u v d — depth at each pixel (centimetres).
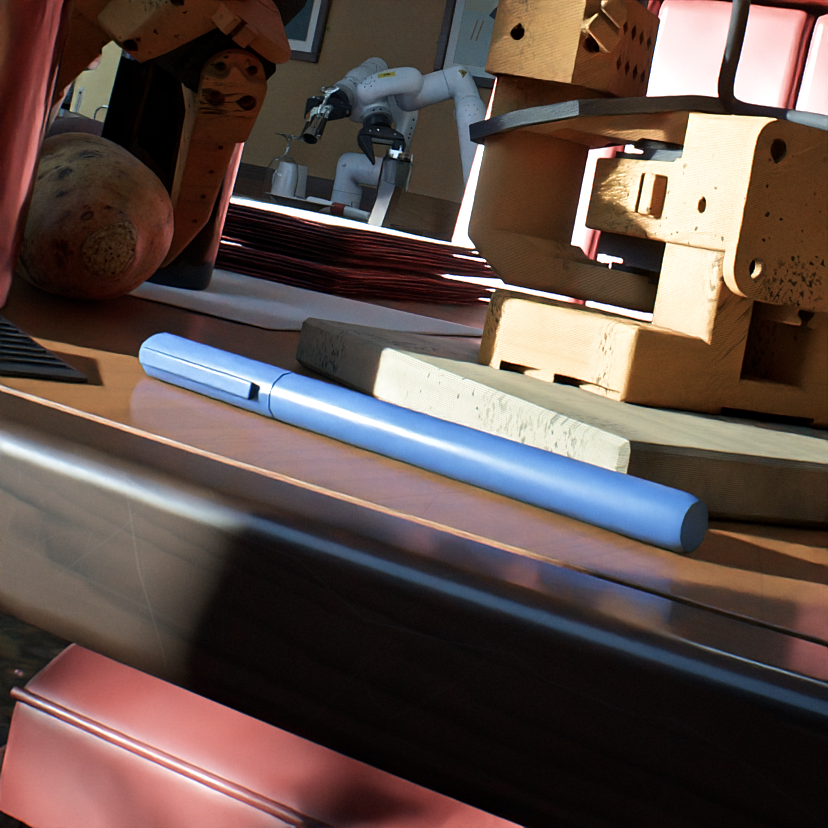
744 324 37.4
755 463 30.4
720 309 37.1
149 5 47.1
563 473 27.0
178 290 58.7
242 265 78.8
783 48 138.2
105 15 47.3
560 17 42.7
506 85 43.5
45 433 25.5
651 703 19.6
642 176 40.3
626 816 19.5
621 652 20.0
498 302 38.9
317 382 31.3
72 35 47.9
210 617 22.9
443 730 20.9
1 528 25.0
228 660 22.6
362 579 21.8
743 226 36.3
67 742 101.3
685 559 25.5
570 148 44.2
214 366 32.7
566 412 31.7
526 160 43.6
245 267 77.8
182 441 27.3
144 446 26.0
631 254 42.0
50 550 24.5
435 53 555.4
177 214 52.0
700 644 19.9
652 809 19.4
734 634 20.7
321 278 76.8
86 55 48.3
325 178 566.8
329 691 21.8
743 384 37.5
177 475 24.2
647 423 32.5
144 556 23.6
